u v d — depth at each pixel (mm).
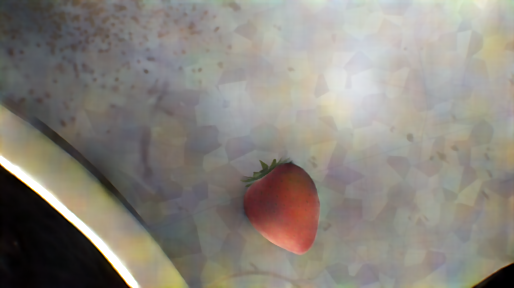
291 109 347
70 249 304
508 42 355
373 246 361
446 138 358
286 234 329
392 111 353
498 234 368
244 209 339
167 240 348
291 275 358
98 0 329
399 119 354
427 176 360
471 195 364
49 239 308
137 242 213
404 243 363
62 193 208
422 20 348
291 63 343
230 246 352
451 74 354
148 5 332
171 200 346
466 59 353
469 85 356
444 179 361
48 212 299
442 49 351
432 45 350
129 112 337
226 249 352
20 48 328
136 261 213
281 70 343
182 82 338
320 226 356
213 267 353
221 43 338
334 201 356
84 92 334
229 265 354
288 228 328
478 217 366
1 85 329
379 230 360
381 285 365
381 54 348
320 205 355
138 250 213
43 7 326
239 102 343
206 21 336
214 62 339
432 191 361
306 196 330
